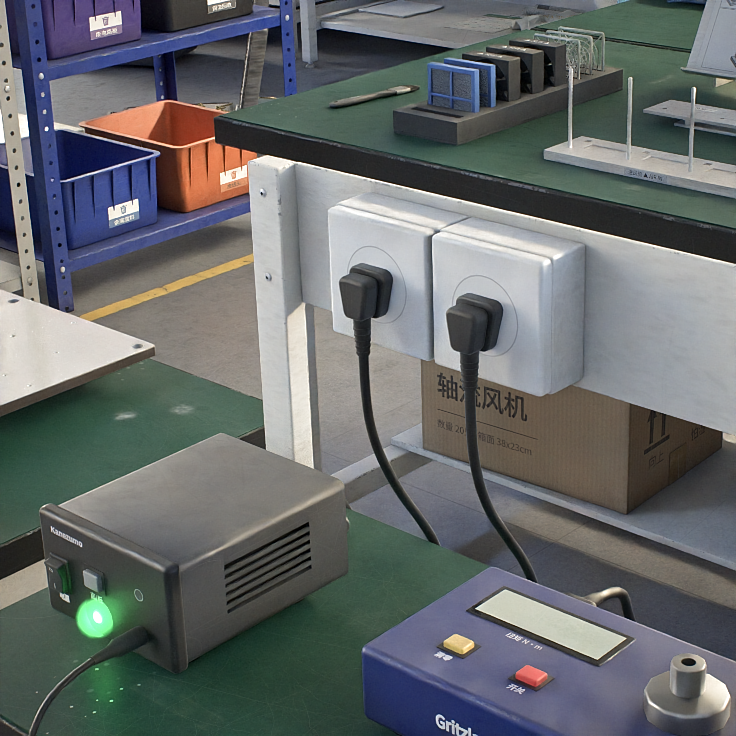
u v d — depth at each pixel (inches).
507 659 36.54
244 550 40.38
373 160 85.00
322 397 133.14
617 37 106.93
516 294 38.64
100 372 60.06
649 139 84.92
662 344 38.28
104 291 157.24
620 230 75.67
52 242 149.21
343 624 42.20
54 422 58.81
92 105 223.01
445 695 35.80
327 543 42.58
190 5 156.43
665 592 104.09
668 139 84.79
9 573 51.22
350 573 44.52
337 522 42.67
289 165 44.77
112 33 150.69
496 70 88.62
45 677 40.48
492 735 35.19
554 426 98.84
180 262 164.00
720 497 99.08
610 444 96.53
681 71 97.95
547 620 37.85
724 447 106.23
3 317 64.88
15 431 58.24
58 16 145.92
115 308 152.99
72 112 219.94
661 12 113.57
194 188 162.35
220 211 163.29
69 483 54.41
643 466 97.69
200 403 59.86
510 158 82.68
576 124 88.05
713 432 103.60
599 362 39.73
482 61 89.10
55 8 145.46
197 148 161.19
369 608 42.86
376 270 41.18
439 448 105.47
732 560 92.29
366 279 40.97
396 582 44.00
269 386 47.49
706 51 94.26
